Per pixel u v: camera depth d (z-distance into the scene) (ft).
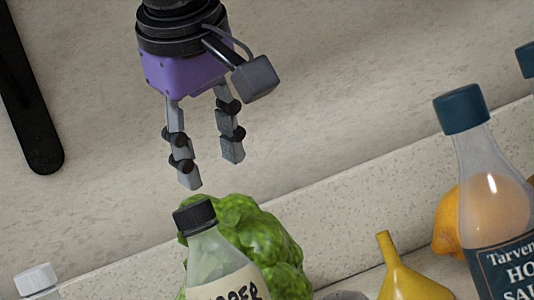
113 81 3.554
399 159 3.460
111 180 3.573
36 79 3.542
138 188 3.578
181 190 3.585
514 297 1.963
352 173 3.457
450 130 1.994
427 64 3.594
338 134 3.596
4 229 3.567
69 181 3.567
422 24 3.585
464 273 2.967
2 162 3.554
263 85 2.383
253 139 3.585
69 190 3.569
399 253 3.479
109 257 3.588
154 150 3.573
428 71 3.596
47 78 3.544
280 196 3.505
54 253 3.579
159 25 2.509
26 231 3.571
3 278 3.577
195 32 2.509
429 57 3.593
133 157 3.571
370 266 3.478
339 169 3.603
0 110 3.543
